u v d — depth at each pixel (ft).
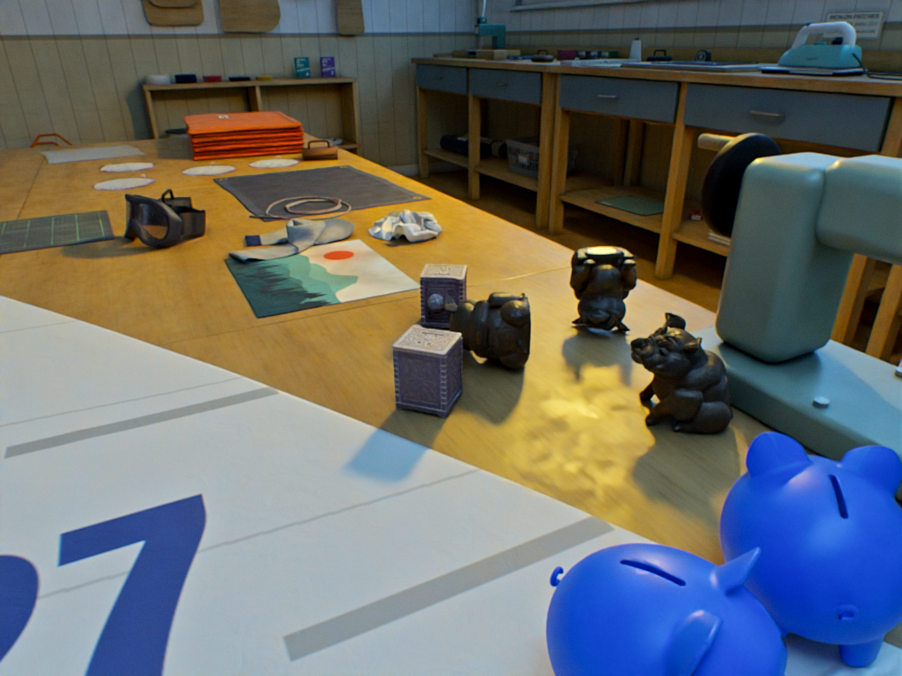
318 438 2.255
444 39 15.935
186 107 13.939
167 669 1.433
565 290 3.552
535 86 11.215
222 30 13.684
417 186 6.075
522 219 12.771
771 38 9.221
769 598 1.372
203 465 2.119
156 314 3.297
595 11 12.316
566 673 1.173
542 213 11.980
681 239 9.073
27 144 12.908
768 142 2.431
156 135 13.043
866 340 7.592
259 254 4.107
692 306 3.325
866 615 1.278
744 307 2.408
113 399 2.514
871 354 6.896
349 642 1.492
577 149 12.725
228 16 13.476
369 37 15.106
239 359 2.824
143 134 13.766
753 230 2.303
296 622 1.543
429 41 15.785
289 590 1.634
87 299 3.498
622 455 2.151
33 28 12.248
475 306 2.658
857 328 7.903
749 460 1.527
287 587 1.643
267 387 2.583
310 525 1.853
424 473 2.063
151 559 1.736
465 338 2.699
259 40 14.079
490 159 14.882
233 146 7.574
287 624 1.537
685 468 2.083
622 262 2.991
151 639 1.505
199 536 1.814
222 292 3.575
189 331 3.100
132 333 3.086
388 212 5.180
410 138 16.532
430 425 2.328
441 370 2.288
